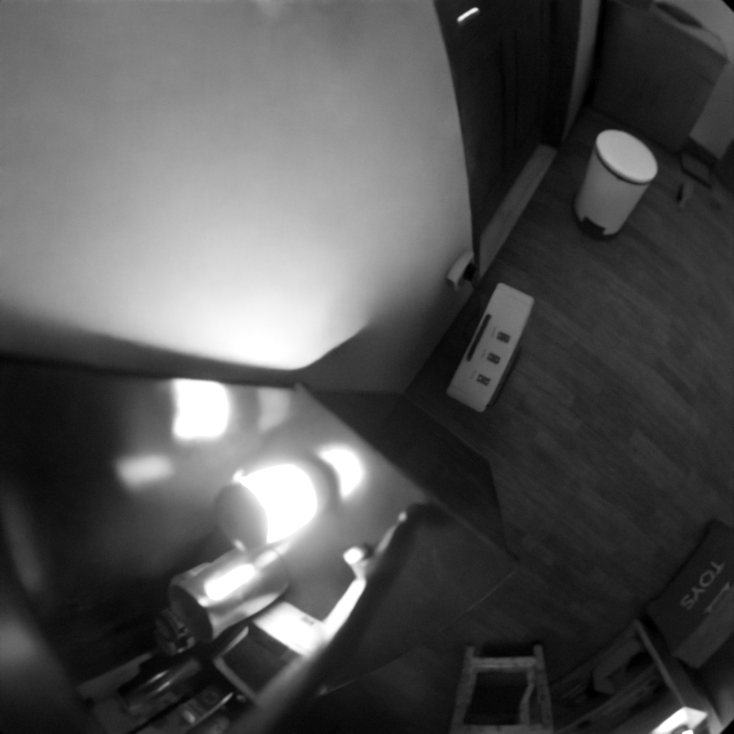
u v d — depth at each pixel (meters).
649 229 0.887
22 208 0.086
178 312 0.248
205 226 0.218
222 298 0.283
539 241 1.110
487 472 0.805
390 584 0.210
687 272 0.797
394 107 0.276
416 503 0.381
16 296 0.109
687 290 0.799
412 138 0.338
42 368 0.133
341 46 0.174
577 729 0.393
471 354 0.682
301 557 0.440
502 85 0.567
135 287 0.196
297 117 0.208
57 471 0.172
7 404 0.112
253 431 0.434
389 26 0.180
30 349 0.134
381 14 0.162
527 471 1.049
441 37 0.225
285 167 0.240
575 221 1.040
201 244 0.226
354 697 1.142
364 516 0.409
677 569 0.648
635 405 0.892
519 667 0.764
